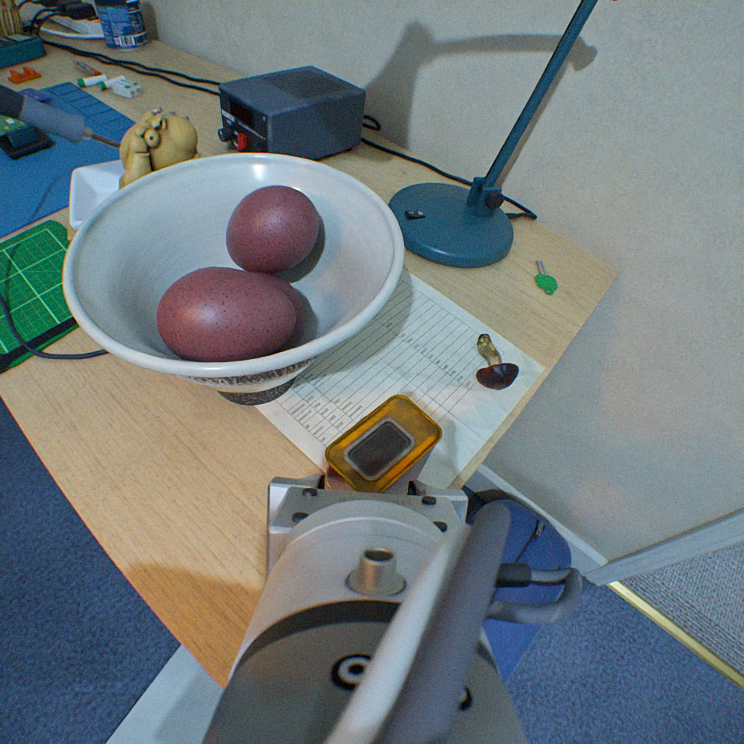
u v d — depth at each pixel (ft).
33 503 3.042
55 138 1.727
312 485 0.635
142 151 0.902
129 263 0.850
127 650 2.601
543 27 1.343
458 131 1.844
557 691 2.806
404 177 1.824
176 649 2.663
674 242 1.518
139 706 2.393
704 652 3.038
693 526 2.282
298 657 0.221
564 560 2.630
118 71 2.257
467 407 1.184
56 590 2.727
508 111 1.636
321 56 2.026
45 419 0.986
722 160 1.242
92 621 2.661
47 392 1.028
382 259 0.854
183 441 1.017
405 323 1.325
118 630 2.662
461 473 1.073
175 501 0.930
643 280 1.701
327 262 1.024
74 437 0.973
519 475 3.174
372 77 1.930
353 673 0.200
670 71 1.186
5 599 2.622
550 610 0.414
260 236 0.855
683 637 3.098
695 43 1.096
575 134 1.523
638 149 1.405
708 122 1.204
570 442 2.600
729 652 3.058
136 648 2.619
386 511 0.430
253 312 0.726
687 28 1.085
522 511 2.807
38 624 2.579
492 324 1.378
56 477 0.910
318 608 0.269
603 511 2.765
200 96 2.121
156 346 0.811
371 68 1.900
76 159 1.639
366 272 0.877
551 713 2.714
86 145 1.711
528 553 2.607
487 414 1.179
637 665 2.954
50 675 2.421
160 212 0.911
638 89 1.282
